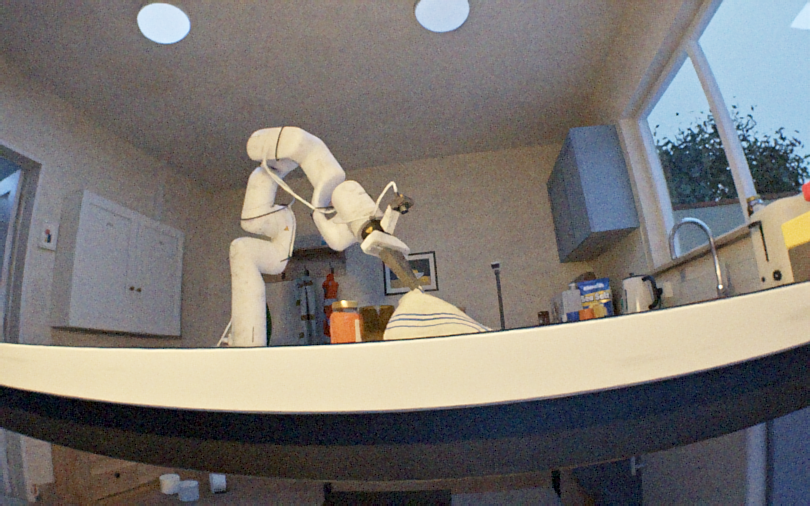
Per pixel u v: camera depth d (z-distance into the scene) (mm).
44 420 185
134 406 179
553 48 2272
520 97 2796
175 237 3060
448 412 160
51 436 182
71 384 177
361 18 1980
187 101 2478
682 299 1786
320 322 3500
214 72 2245
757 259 733
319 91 2579
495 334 156
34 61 1760
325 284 3442
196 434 172
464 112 2967
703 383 146
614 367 146
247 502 2084
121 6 1604
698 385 146
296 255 3654
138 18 1672
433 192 3612
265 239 3786
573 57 2353
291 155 971
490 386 151
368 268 3544
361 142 3310
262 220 1098
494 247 3402
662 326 146
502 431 155
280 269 1166
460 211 3528
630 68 2043
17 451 1567
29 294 1852
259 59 2198
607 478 1403
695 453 679
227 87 2407
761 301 141
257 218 1090
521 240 3376
